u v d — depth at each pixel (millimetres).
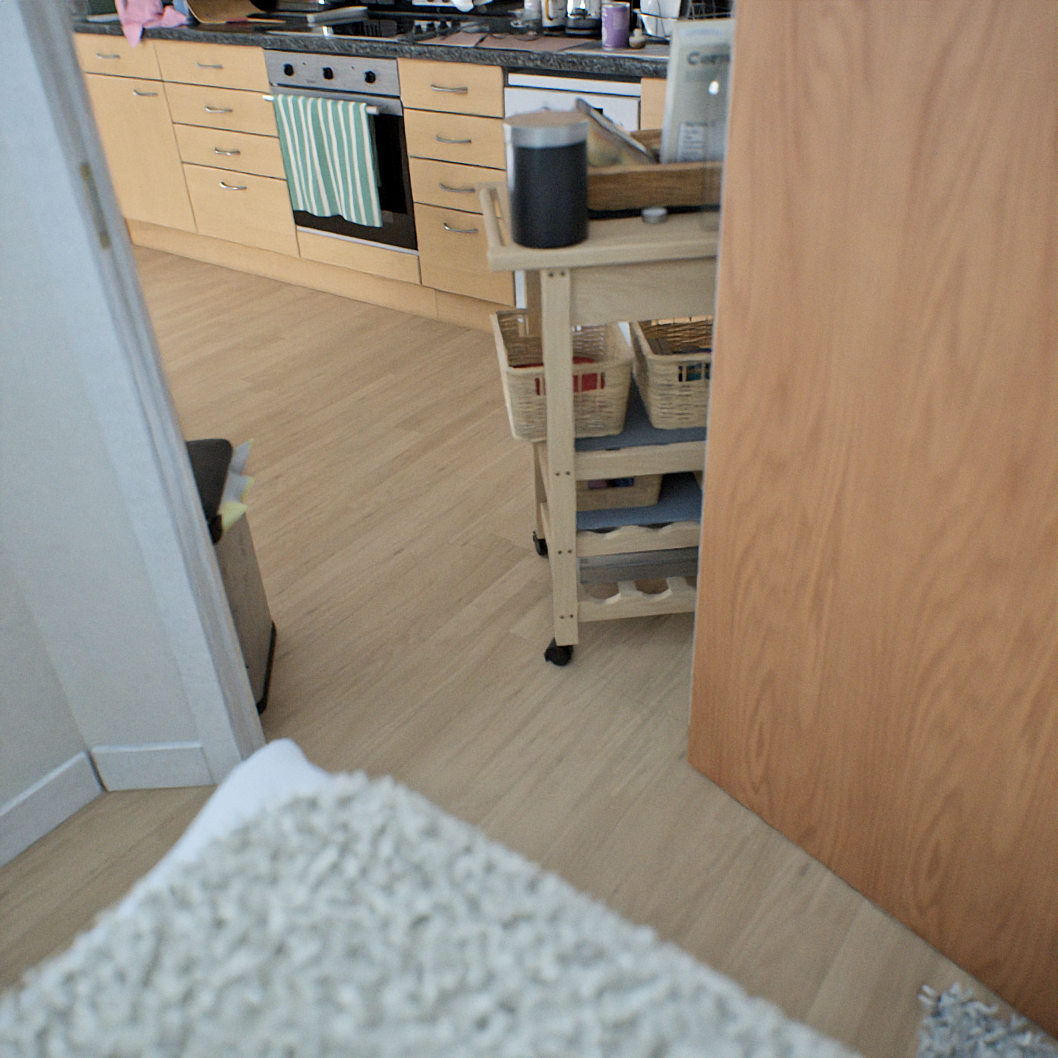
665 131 1555
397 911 701
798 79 1044
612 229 1551
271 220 3662
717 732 1616
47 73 1106
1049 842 1179
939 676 1211
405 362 3211
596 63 2573
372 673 1959
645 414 1823
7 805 1582
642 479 1827
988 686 1160
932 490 1114
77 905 1536
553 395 1615
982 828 1253
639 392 1900
